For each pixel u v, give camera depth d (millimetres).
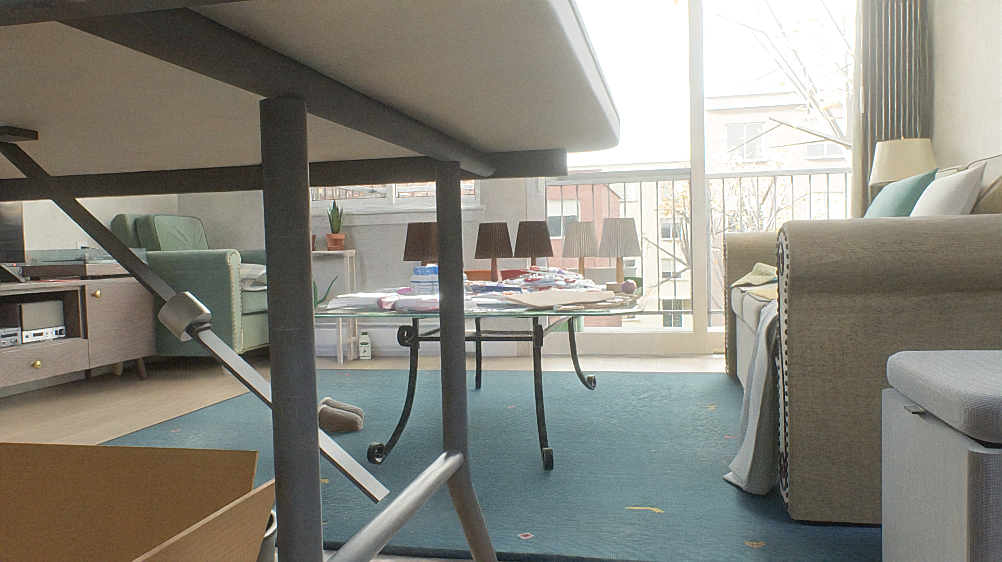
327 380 3541
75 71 458
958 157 3315
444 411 739
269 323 423
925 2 3619
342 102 471
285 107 412
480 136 765
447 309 730
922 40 3657
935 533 998
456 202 728
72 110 577
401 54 438
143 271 629
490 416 2694
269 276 420
